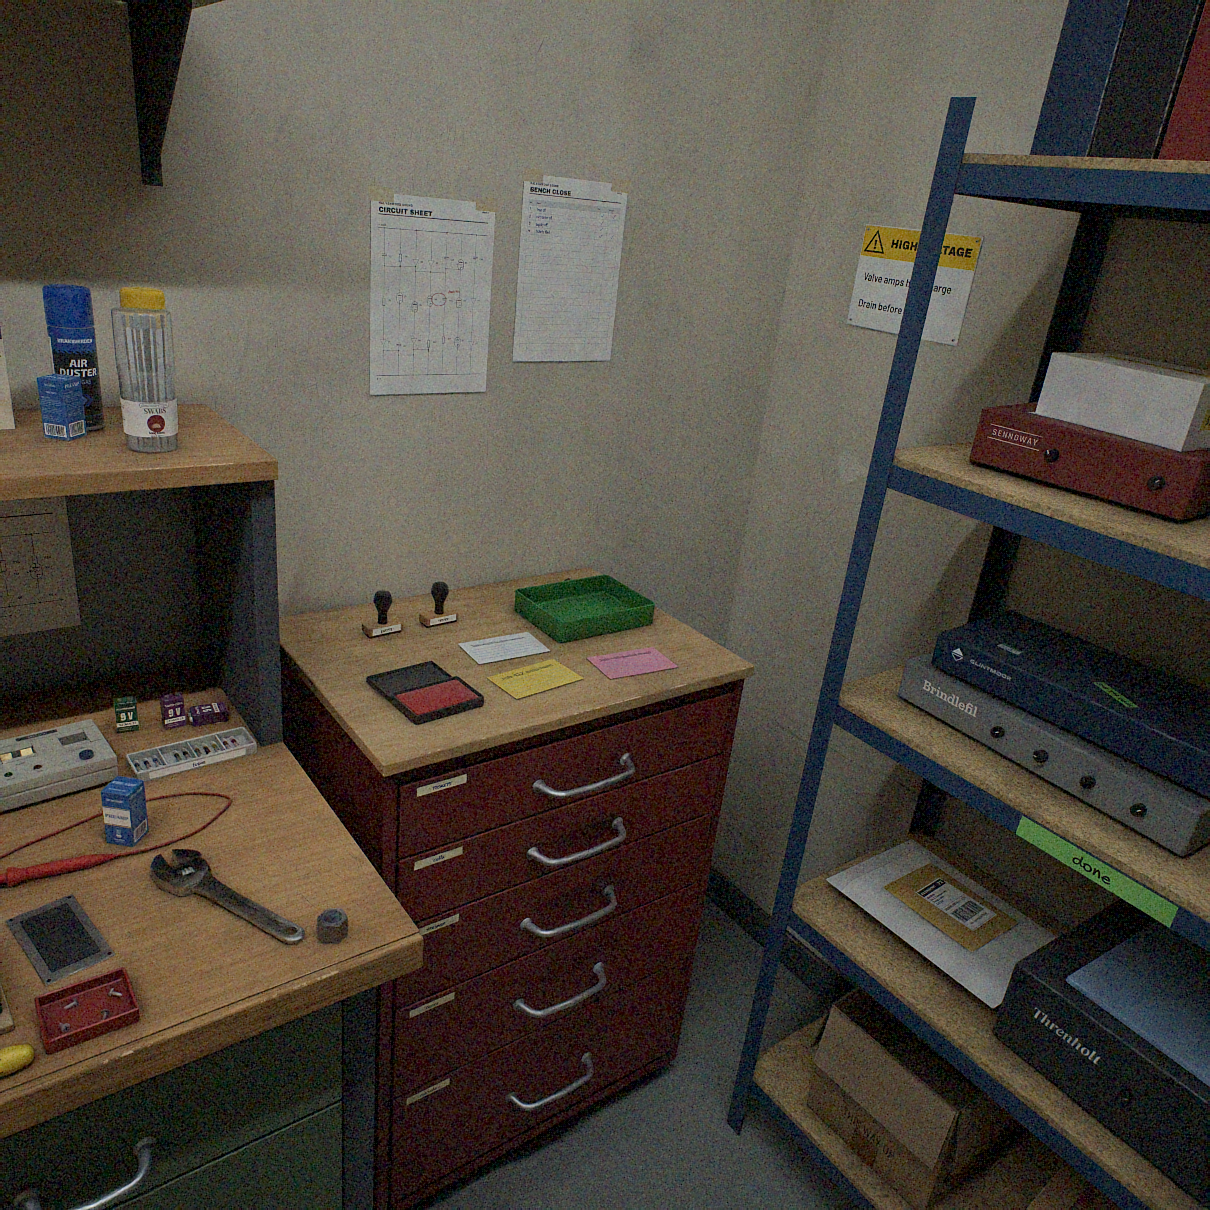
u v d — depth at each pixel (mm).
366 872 1085
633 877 1608
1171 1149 1205
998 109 1553
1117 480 1174
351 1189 1162
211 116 1253
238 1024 899
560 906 1524
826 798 2095
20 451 1071
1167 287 1393
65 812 1128
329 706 1329
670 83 1630
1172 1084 1191
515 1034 1581
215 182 1285
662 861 1640
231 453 1148
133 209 1241
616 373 1793
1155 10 1054
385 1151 1501
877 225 1763
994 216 1585
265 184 1321
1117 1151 1248
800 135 1837
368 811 1285
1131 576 1497
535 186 1553
